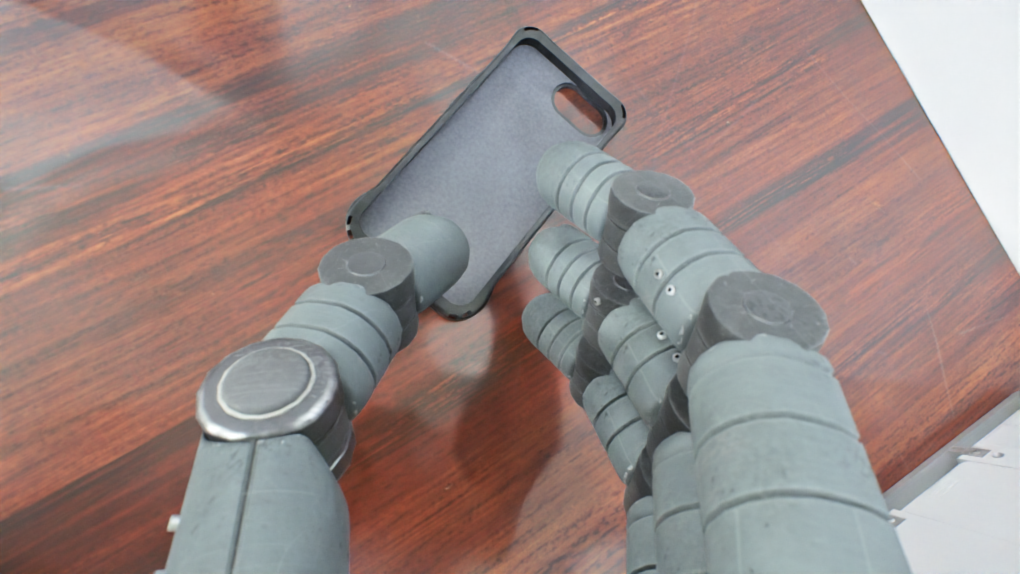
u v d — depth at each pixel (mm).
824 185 327
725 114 316
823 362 118
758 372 112
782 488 93
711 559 97
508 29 289
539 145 281
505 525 255
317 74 261
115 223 232
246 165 248
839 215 327
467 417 258
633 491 184
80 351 223
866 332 321
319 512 122
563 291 202
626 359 172
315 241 251
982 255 350
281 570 109
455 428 256
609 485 270
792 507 90
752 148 317
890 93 349
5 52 230
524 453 262
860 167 335
